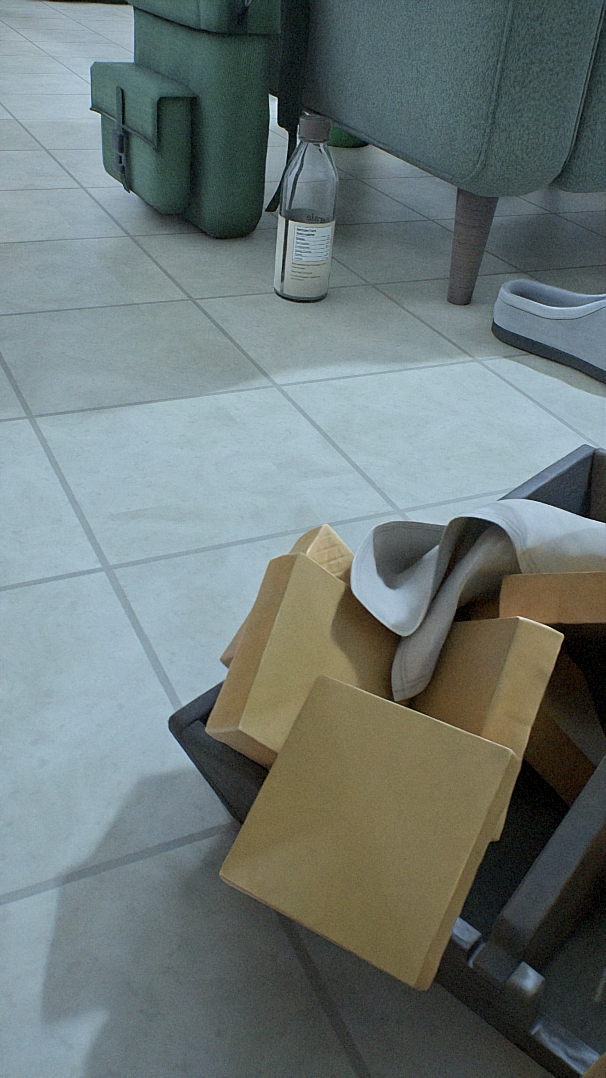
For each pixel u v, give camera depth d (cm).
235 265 117.8
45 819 47.3
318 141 100.3
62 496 71.5
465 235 108.0
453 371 96.8
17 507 69.8
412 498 75.6
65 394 85.3
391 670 46.1
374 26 107.3
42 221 125.6
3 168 145.4
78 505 70.7
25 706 53.5
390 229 136.3
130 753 51.3
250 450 79.8
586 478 69.8
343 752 38.4
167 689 55.5
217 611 61.9
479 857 36.3
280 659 42.1
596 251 136.0
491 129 95.8
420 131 103.3
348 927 35.0
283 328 102.4
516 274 124.3
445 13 95.7
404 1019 40.4
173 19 115.8
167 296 107.2
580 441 86.3
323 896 35.8
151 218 130.8
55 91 197.6
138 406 84.6
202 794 49.4
